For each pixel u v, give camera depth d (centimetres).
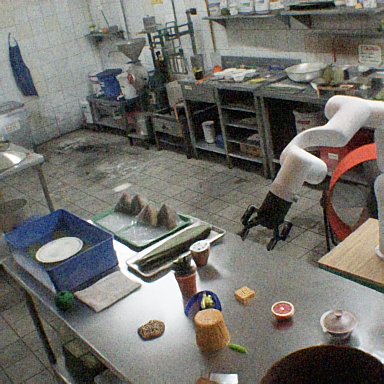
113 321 187.1
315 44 440.4
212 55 557.9
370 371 127.3
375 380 126.0
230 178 491.6
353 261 194.5
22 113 647.0
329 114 165.4
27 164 376.9
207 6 530.1
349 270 189.9
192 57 507.3
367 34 401.0
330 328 154.7
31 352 310.4
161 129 575.9
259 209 149.7
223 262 209.3
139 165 567.6
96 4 698.8
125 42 597.7
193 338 171.0
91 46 734.2
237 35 516.4
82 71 734.6
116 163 587.1
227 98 489.3
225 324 174.5
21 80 679.4
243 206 435.0
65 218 253.8
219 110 488.4
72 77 727.4
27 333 328.7
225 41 533.4
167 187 499.7
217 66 511.2
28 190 562.5
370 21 395.2
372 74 399.1
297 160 143.5
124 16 653.2
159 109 605.2
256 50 504.6
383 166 176.9
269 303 180.2
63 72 717.4
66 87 725.2
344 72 412.3
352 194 316.7
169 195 482.2
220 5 517.4
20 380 288.8
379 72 400.3
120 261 224.8
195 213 439.6
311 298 178.2
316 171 148.0
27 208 420.4
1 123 633.2
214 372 155.0
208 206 447.0
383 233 188.8
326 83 390.0
